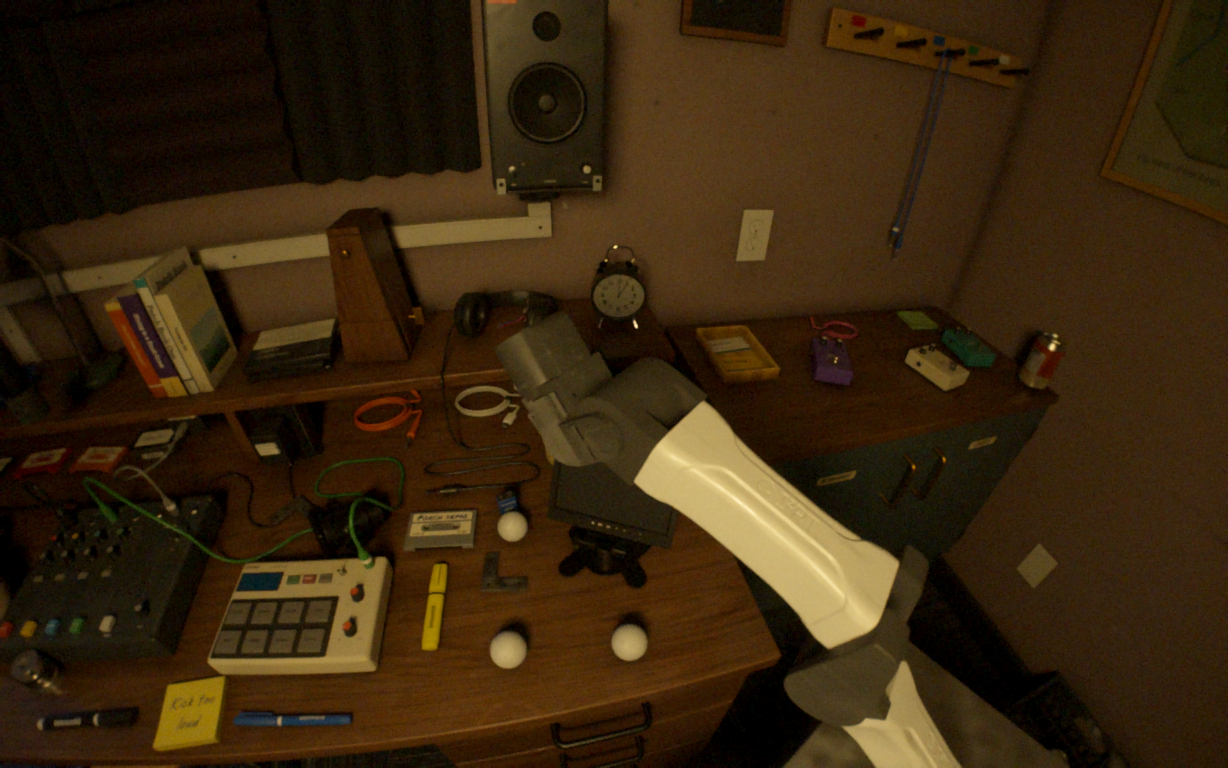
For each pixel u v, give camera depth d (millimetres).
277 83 606
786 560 299
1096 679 895
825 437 793
